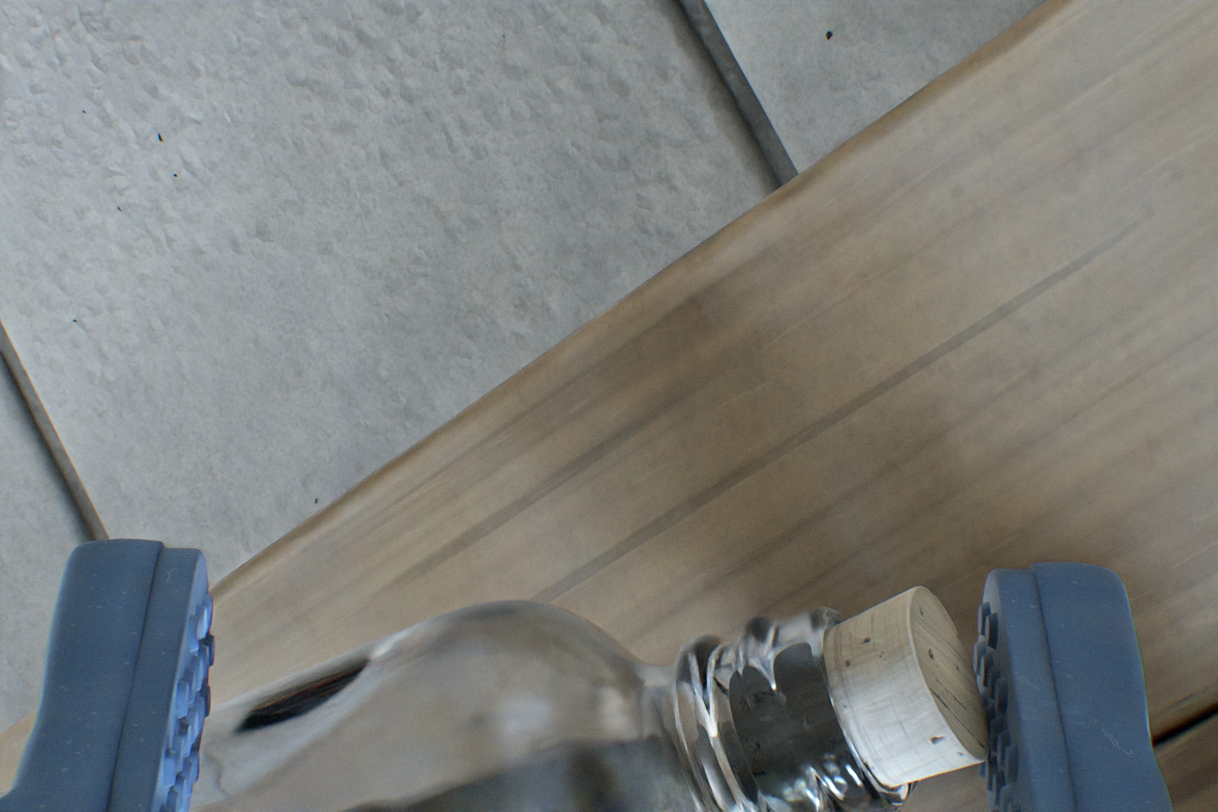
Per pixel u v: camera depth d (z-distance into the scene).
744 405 0.446
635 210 1.544
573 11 1.545
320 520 0.494
